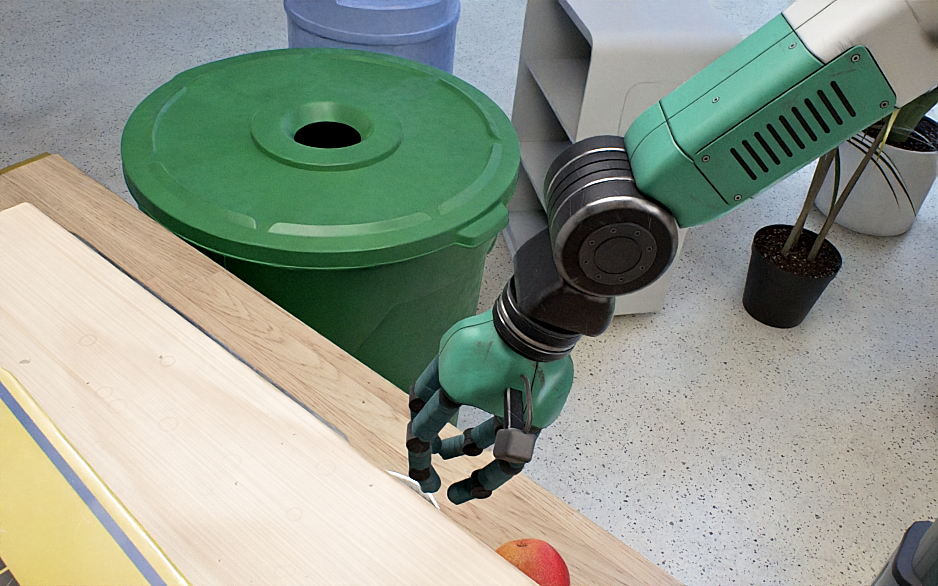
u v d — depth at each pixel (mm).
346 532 252
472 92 1658
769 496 2038
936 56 404
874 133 2837
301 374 967
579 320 511
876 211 2882
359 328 1372
